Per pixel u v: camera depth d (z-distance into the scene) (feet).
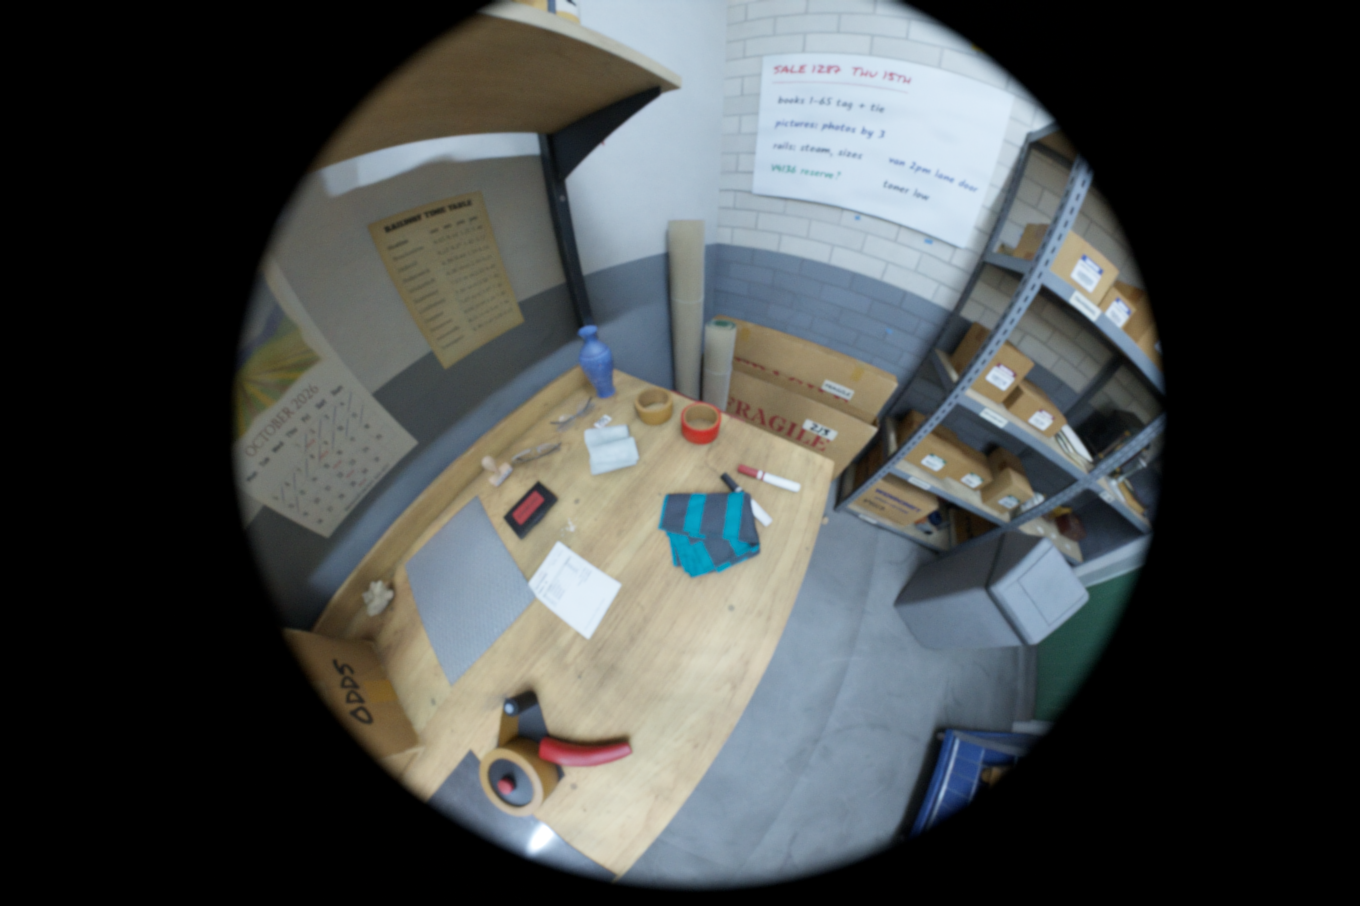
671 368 3.842
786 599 1.055
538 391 1.820
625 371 2.865
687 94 1.307
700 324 3.026
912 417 2.937
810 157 1.826
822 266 2.783
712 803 1.056
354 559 0.616
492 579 1.001
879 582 3.240
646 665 0.827
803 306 3.339
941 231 1.592
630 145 1.339
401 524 0.919
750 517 1.288
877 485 3.450
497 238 1.024
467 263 0.942
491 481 1.394
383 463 0.824
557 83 0.358
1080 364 1.032
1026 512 1.776
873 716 1.704
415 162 0.386
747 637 0.931
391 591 0.710
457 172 0.594
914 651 2.269
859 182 1.768
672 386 4.128
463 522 1.197
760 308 3.749
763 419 3.872
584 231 1.538
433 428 1.122
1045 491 2.056
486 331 1.257
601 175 1.342
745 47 0.994
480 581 0.970
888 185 1.612
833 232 2.391
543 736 0.494
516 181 0.899
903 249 2.032
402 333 0.771
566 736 0.523
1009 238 1.103
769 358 3.903
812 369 3.592
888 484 3.295
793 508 1.426
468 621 0.802
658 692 0.739
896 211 1.765
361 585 0.598
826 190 2.035
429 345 0.942
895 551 3.593
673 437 1.810
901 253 2.079
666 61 0.896
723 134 2.031
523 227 1.127
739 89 1.477
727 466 1.644
